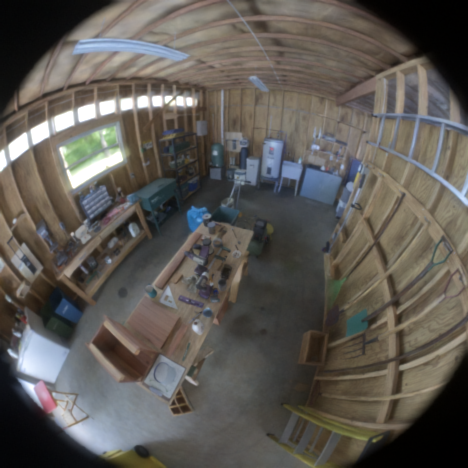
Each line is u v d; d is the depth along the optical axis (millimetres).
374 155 1152
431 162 315
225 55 1164
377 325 646
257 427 635
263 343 1462
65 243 1335
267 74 1938
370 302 929
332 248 2268
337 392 622
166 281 1217
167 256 2423
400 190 674
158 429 474
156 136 2650
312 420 393
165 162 3237
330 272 1767
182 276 1288
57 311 885
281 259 2431
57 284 1202
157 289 1167
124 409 548
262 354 1358
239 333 1564
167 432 471
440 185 250
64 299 1055
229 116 3804
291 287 2036
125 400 662
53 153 782
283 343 1444
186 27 398
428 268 311
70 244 1308
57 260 1054
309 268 2280
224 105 3590
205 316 1010
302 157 3890
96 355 449
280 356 1322
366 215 1335
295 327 1586
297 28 351
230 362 1290
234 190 2505
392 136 691
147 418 562
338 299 1579
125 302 1712
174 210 3081
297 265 2333
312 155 3655
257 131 3874
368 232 1132
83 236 1360
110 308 1585
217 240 1626
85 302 1528
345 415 312
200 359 922
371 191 1305
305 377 1073
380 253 906
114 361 569
